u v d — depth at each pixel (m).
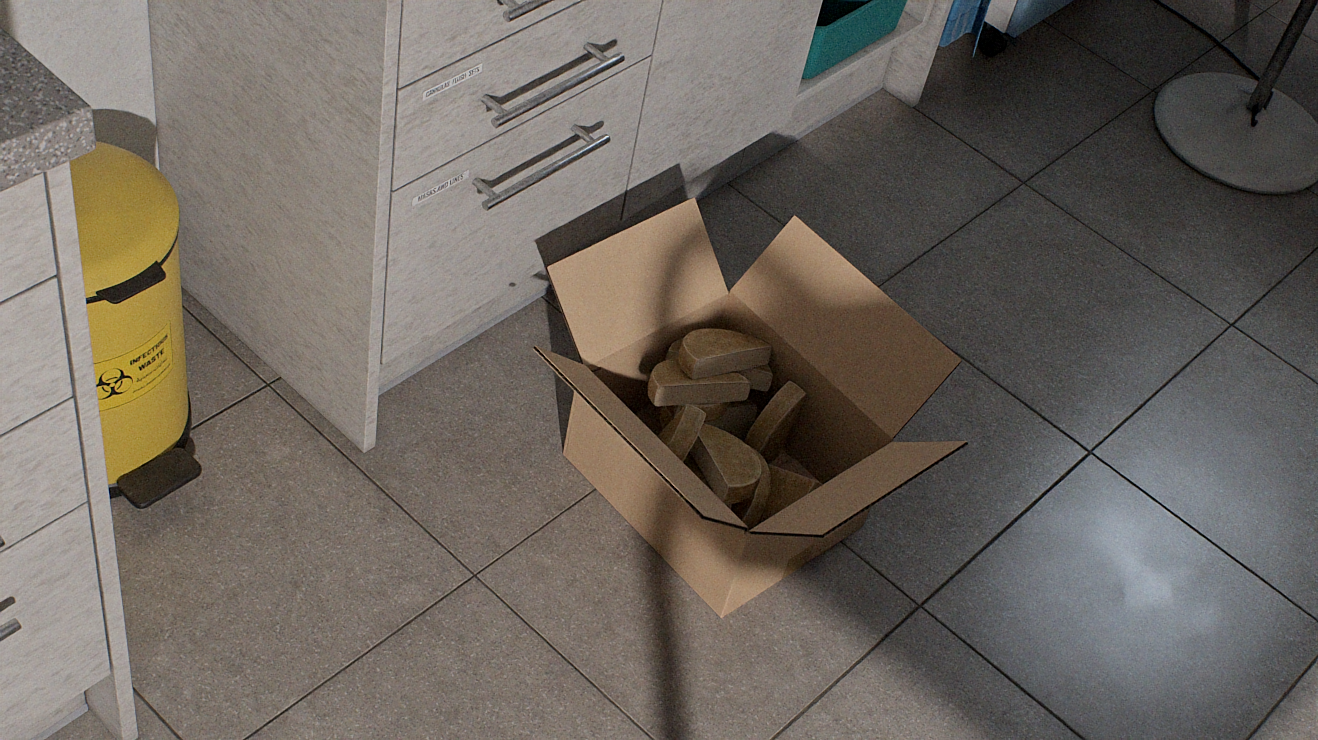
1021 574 2.264
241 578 2.073
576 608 2.120
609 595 2.141
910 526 2.288
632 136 2.239
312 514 2.150
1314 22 3.239
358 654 2.030
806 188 2.702
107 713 1.887
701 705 2.058
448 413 2.291
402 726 1.977
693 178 2.592
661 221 2.217
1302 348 2.639
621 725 2.023
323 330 2.139
